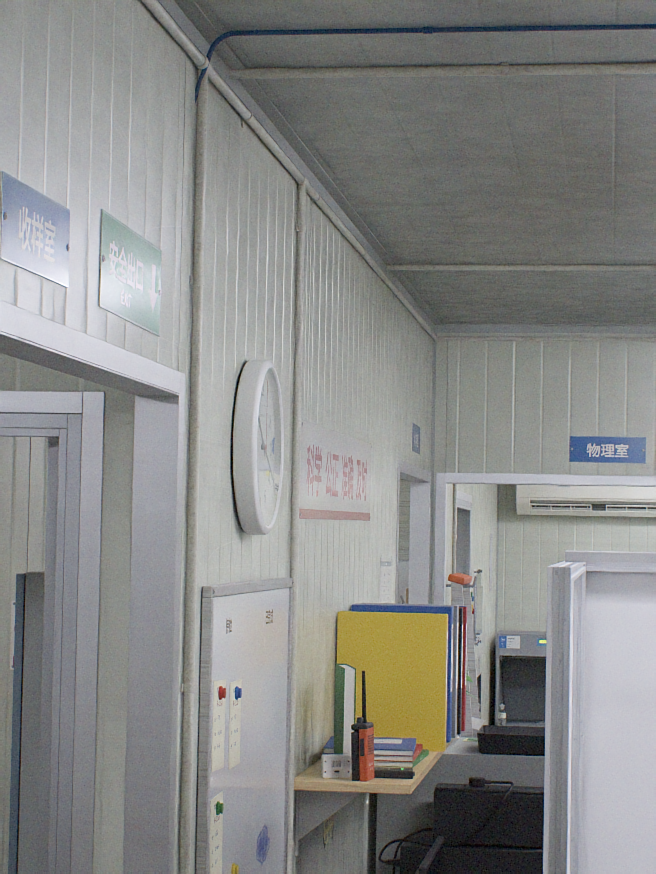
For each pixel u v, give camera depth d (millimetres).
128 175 2606
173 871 2927
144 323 2693
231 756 3294
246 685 3430
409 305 6041
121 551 2915
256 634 3520
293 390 3971
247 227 3451
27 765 3931
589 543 11023
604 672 3454
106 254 2487
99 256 2462
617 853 3435
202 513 3102
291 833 3918
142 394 2901
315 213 4233
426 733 4583
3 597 5881
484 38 3037
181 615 2960
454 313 6699
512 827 5075
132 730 2896
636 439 6917
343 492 4714
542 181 4223
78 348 2359
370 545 5276
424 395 6736
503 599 11072
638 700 3444
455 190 4352
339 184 4310
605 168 4063
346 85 3366
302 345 3968
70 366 2441
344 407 4730
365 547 5169
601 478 6925
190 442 2984
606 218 4686
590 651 3459
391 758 4258
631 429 6923
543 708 10917
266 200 3636
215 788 3170
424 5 2854
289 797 3919
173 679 2896
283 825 3840
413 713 4589
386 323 5582
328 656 4514
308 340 4158
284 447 3871
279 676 3772
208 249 3122
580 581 3452
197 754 3087
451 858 5058
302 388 4086
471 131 3723
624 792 3439
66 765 2909
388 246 5206
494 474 6977
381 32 2975
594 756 3449
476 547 9442
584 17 2902
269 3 2860
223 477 3266
